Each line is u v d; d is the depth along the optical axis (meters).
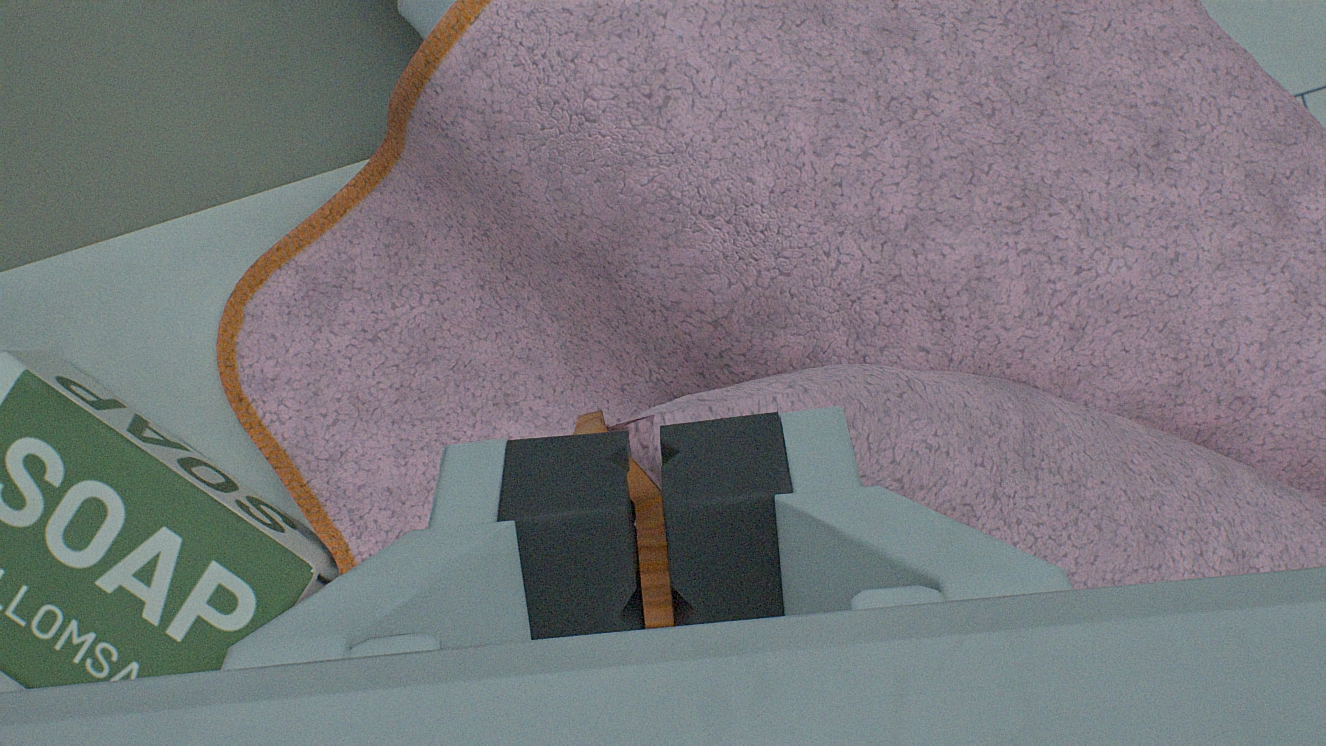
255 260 0.318
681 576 0.142
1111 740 0.092
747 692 0.099
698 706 0.098
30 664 0.302
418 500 0.308
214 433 0.320
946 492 0.204
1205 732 0.092
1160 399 0.268
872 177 0.258
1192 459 0.251
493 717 0.099
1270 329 0.270
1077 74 0.272
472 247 0.304
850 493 0.138
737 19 0.262
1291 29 0.302
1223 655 0.098
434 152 0.285
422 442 0.311
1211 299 0.268
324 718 0.100
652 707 0.098
